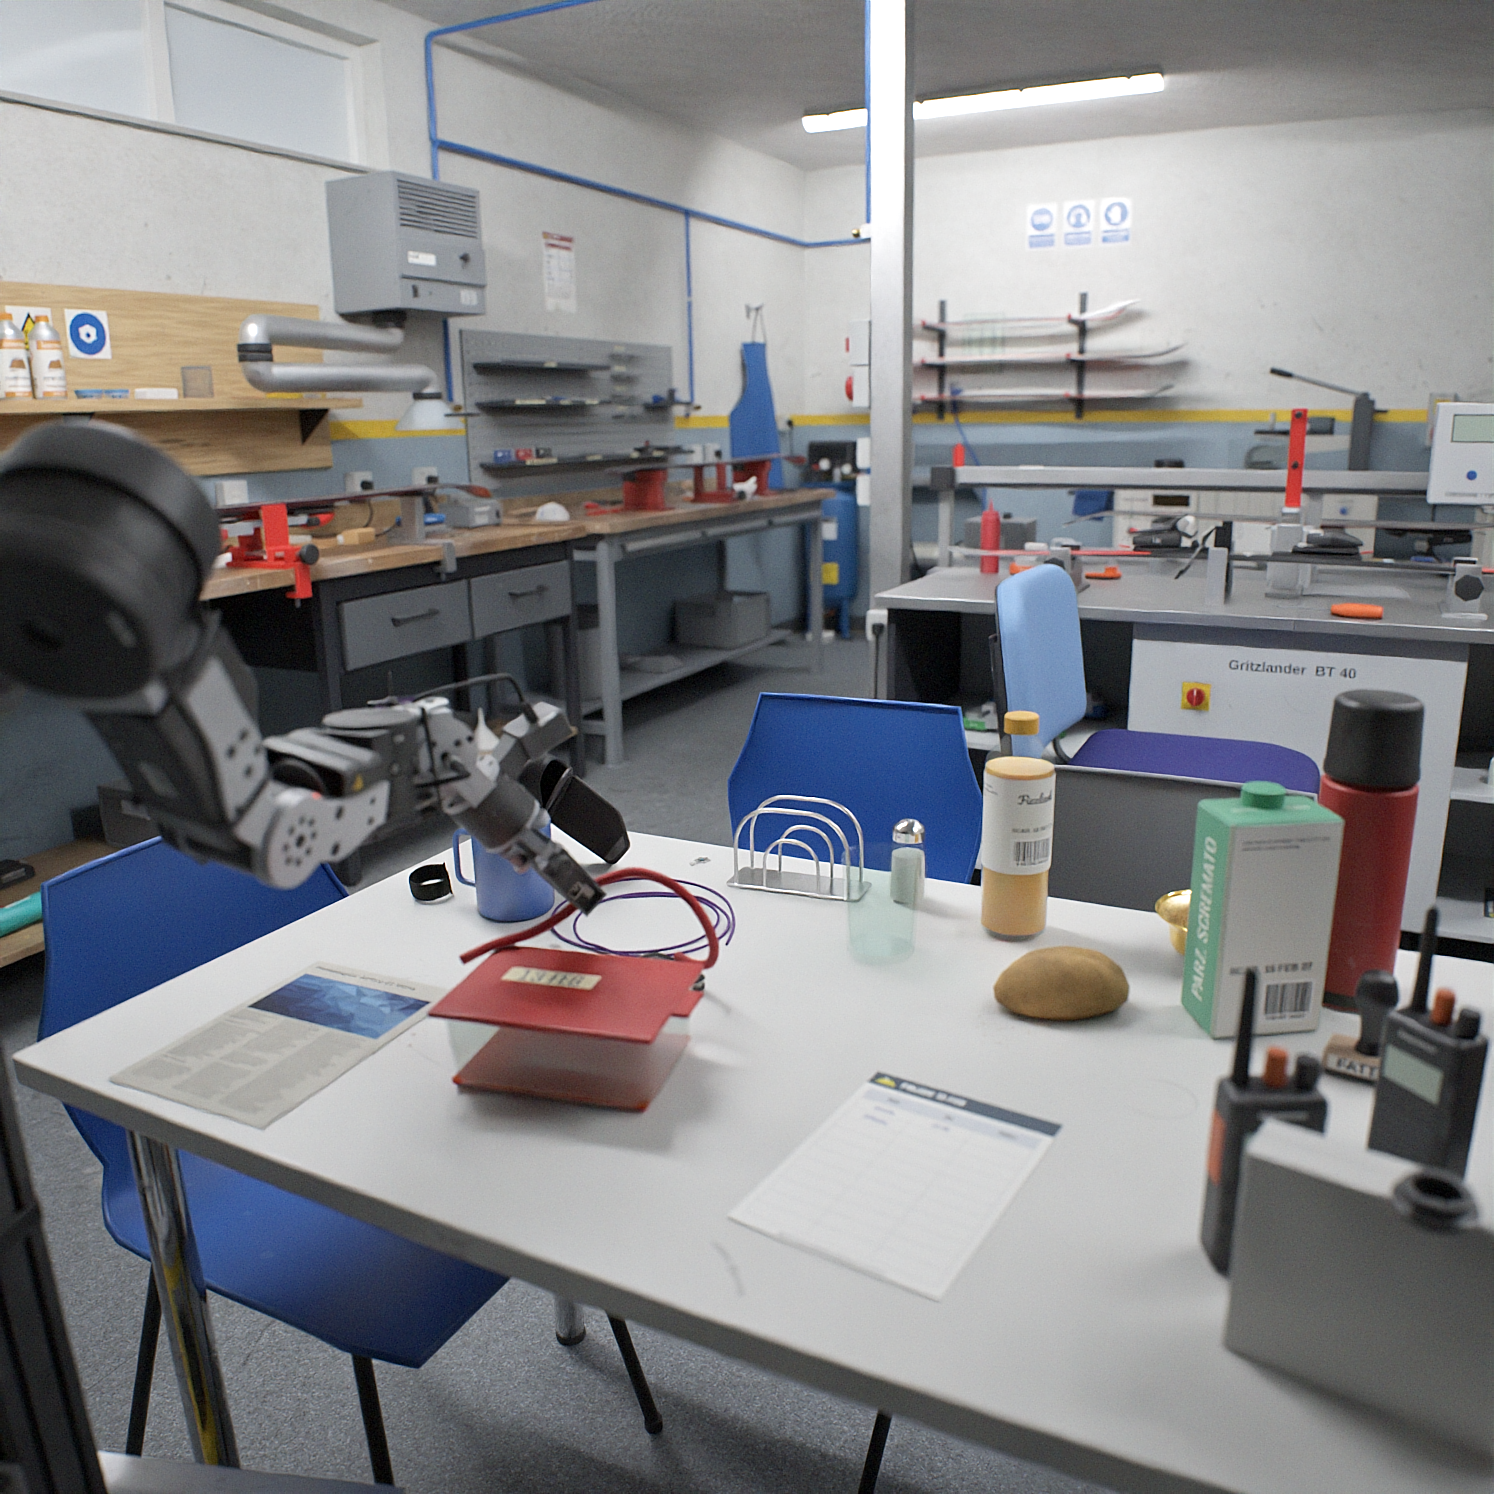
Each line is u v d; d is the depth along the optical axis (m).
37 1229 0.693
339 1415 1.522
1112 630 3.364
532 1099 0.897
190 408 3.171
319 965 1.125
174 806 0.654
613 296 5.160
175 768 0.619
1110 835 1.502
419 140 4.035
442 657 4.433
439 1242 0.763
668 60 4.544
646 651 5.625
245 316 3.474
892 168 3.335
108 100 3.143
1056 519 6.508
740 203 6.063
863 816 1.923
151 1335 1.252
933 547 6.687
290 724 3.818
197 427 3.372
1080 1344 0.643
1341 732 0.961
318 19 3.591
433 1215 0.763
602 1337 1.660
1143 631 2.783
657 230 5.410
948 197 6.352
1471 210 5.300
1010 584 2.195
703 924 1.007
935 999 1.042
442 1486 1.415
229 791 0.650
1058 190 6.094
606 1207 0.770
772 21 4.111
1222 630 2.702
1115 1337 0.647
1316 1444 0.570
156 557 0.534
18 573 0.494
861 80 4.866
